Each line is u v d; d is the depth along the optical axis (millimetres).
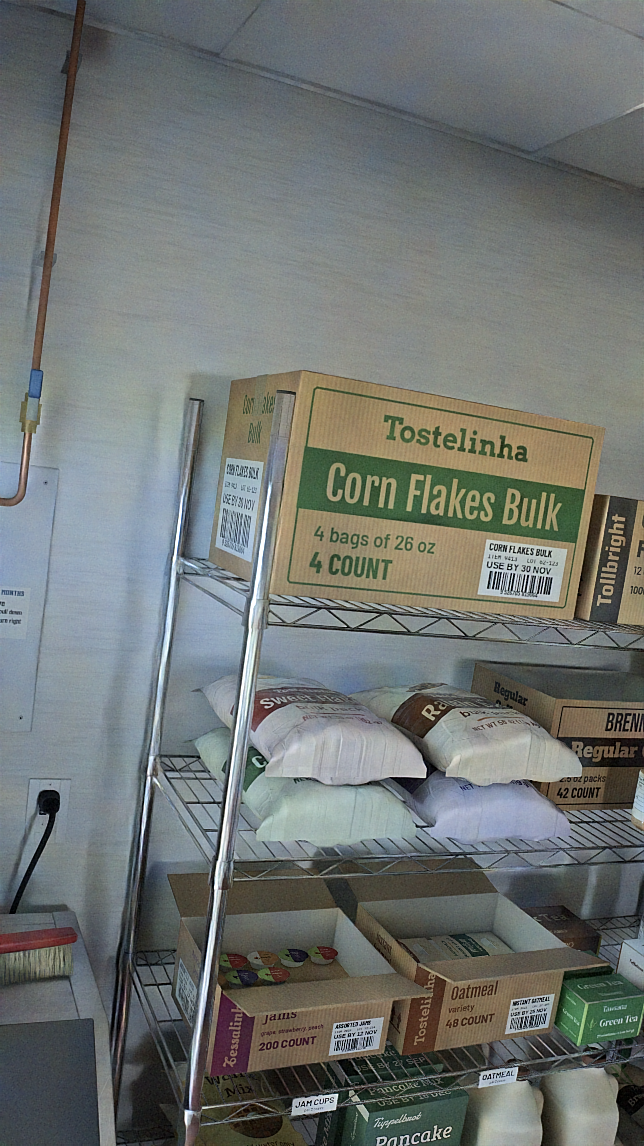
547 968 1442
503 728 1424
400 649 1809
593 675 1944
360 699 1655
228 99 1529
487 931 1770
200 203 1539
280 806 1285
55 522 1531
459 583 1369
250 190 1567
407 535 1326
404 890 1705
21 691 1542
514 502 1382
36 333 1413
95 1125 1213
